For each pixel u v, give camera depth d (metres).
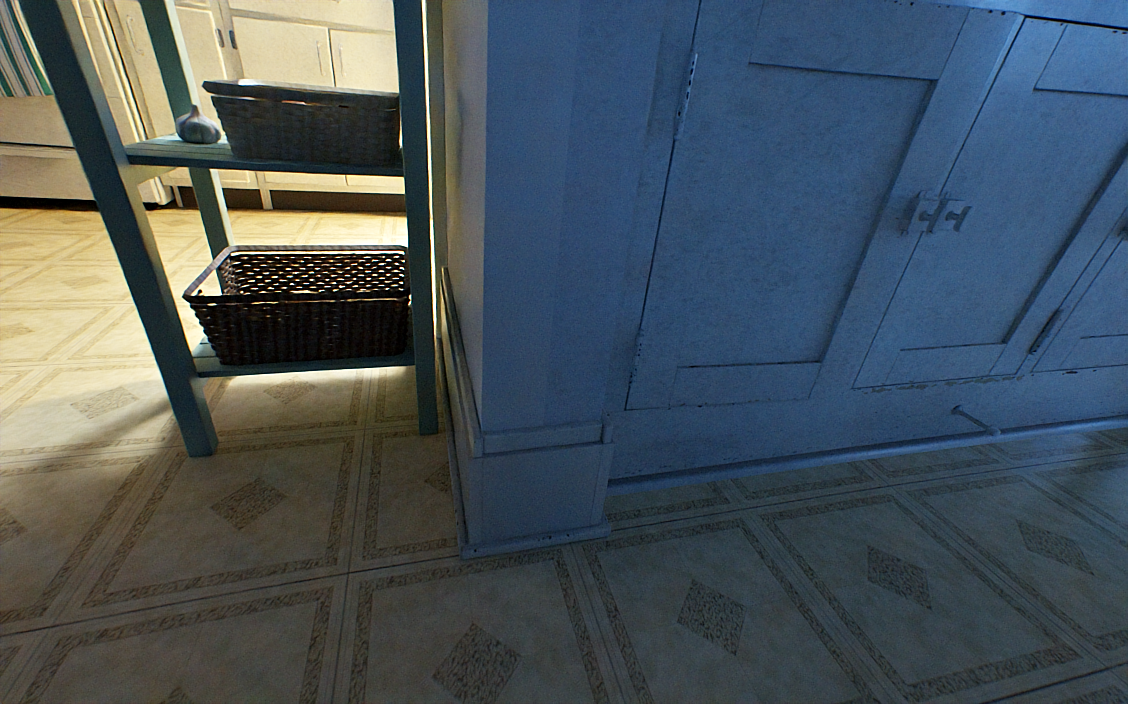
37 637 0.551
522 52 0.426
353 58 1.879
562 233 0.515
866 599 0.673
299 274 0.966
